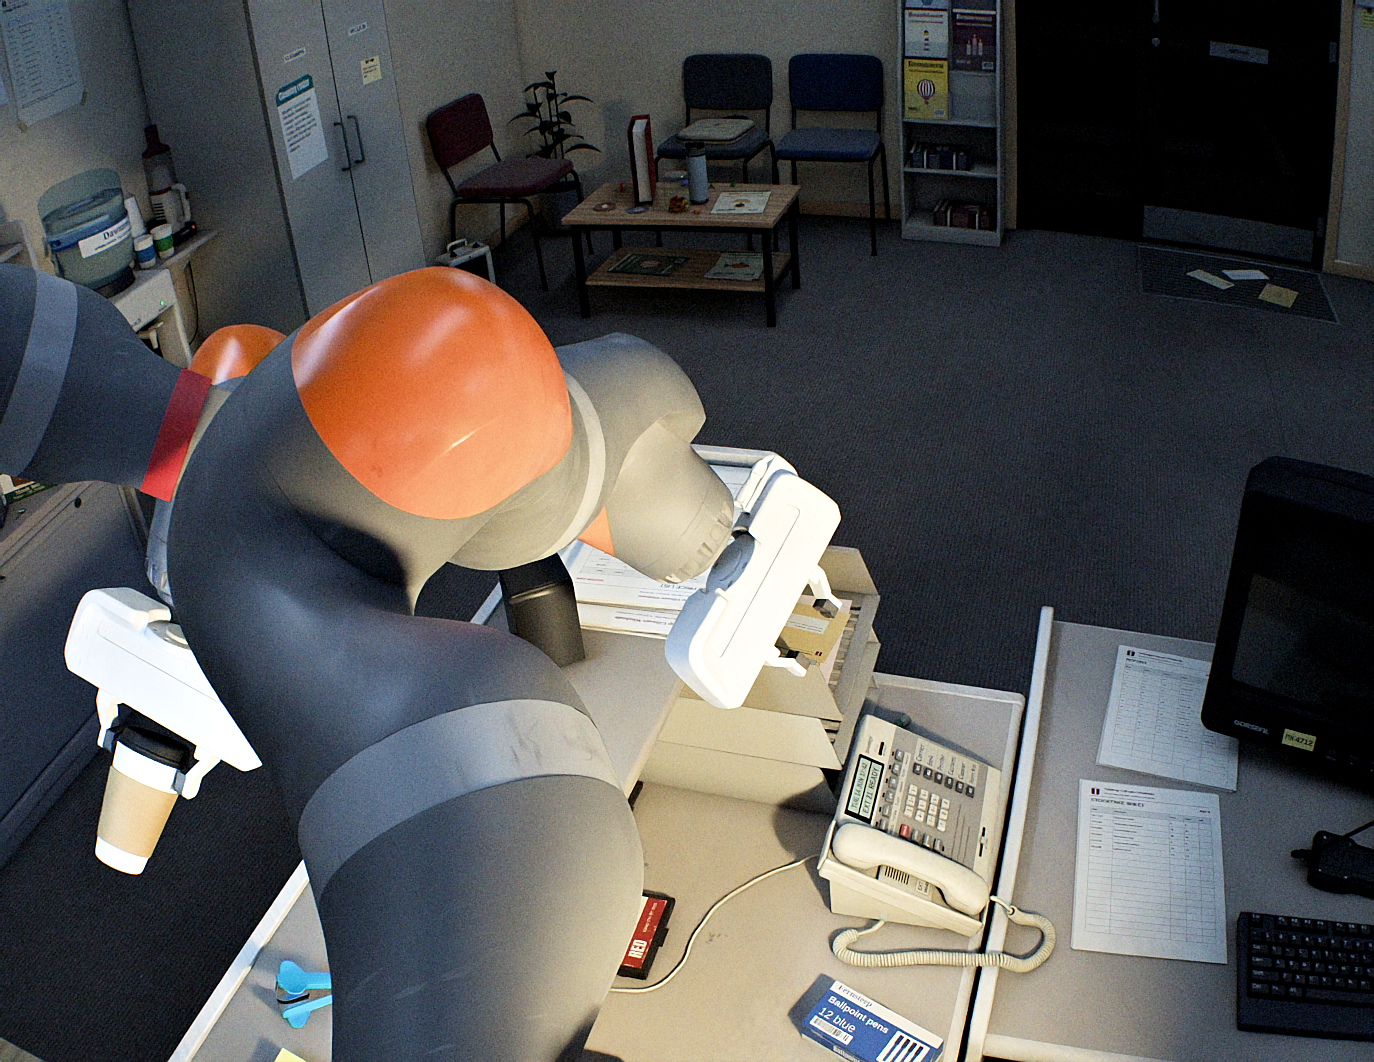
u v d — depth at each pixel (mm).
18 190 2990
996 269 5033
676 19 5402
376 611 506
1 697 2691
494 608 1430
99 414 709
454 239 5305
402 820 420
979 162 5229
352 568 537
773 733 1546
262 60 3215
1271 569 1413
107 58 3198
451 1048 379
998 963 1354
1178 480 3550
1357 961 1270
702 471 958
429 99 5063
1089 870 1493
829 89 5277
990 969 1362
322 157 3608
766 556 1020
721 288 4680
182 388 737
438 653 461
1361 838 1457
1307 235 4881
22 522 2676
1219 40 4520
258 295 3726
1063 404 3993
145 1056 2242
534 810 426
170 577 566
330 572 528
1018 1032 1320
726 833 1589
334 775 439
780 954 1422
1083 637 1869
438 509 535
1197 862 1474
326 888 435
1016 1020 1334
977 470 3689
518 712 449
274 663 487
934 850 1441
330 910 432
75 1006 2351
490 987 392
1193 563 3200
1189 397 3980
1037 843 1546
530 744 443
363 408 504
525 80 5857
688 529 947
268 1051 960
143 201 3521
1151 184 5070
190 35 3203
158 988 2385
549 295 5217
